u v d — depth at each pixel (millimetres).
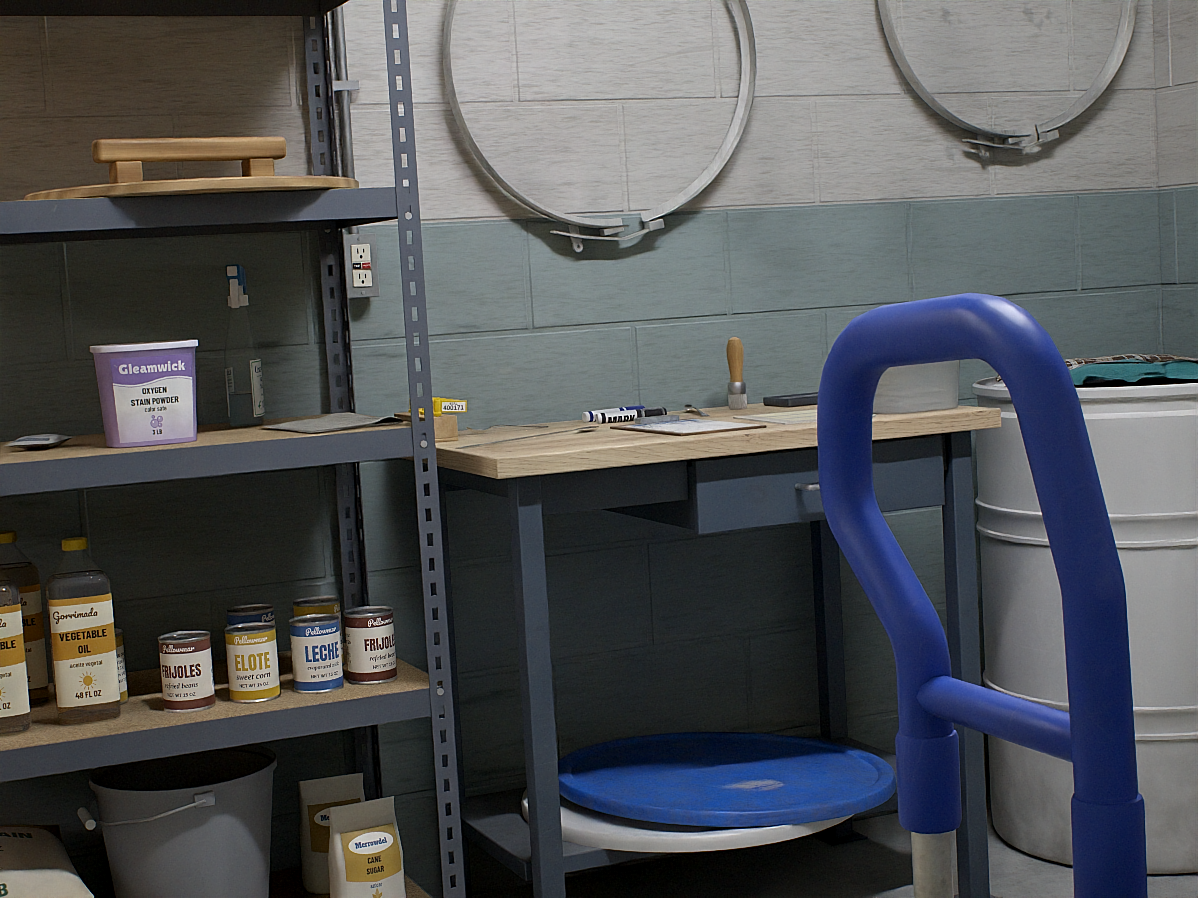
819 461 1104
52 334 3092
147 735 2725
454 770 2915
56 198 2701
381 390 3321
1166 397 3246
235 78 3187
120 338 3136
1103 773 895
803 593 3688
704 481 2975
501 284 3399
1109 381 3484
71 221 2640
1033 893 3285
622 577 3529
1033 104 3835
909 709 1040
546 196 3424
